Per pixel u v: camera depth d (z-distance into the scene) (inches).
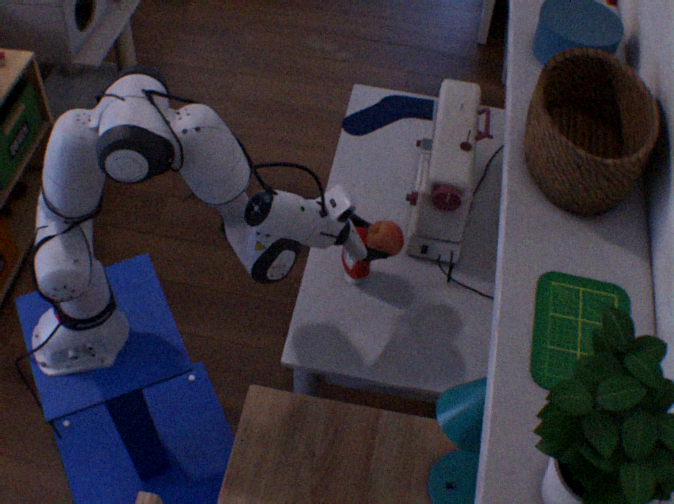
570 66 44.55
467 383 46.83
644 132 42.06
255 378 97.13
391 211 76.26
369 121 83.90
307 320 68.27
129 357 64.62
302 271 107.50
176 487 87.33
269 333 101.24
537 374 35.99
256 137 123.27
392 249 62.55
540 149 41.20
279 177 118.08
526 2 55.08
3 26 103.76
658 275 39.04
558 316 38.04
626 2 53.61
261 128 124.53
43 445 90.01
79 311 59.45
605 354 27.03
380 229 62.83
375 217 75.72
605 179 39.15
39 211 54.45
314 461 59.83
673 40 41.42
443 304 69.77
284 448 60.42
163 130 46.21
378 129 83.31
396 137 82.66
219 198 50.51
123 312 67.34
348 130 82.91
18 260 104.48
